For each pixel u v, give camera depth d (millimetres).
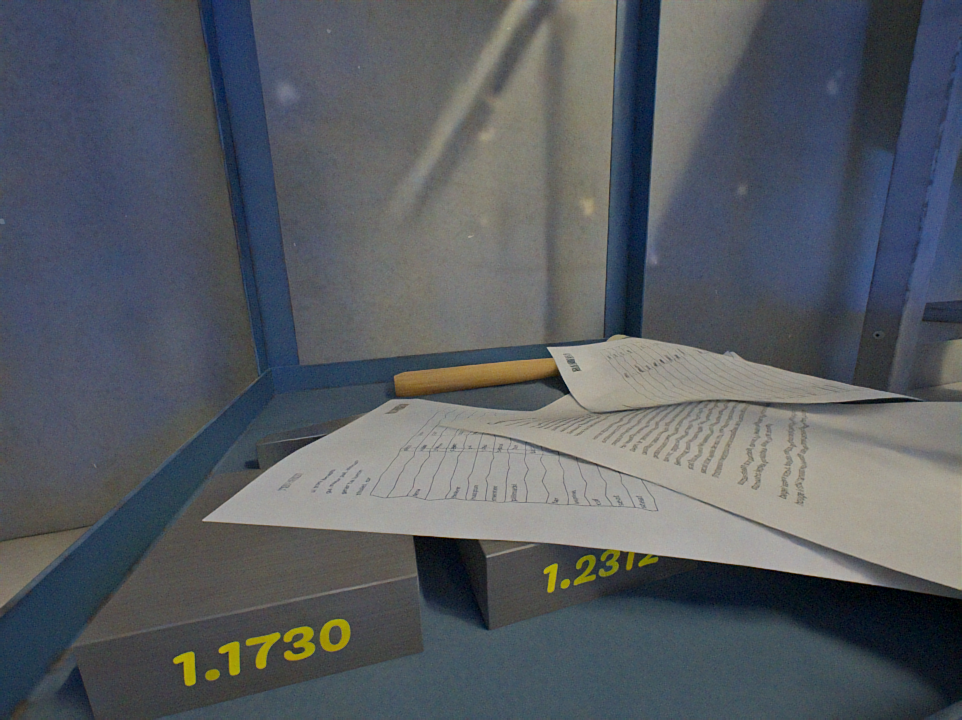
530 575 129
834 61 617
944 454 190
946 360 851
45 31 371
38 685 116
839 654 117
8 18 363
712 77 566
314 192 459
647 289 609
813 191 658
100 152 399
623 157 471
